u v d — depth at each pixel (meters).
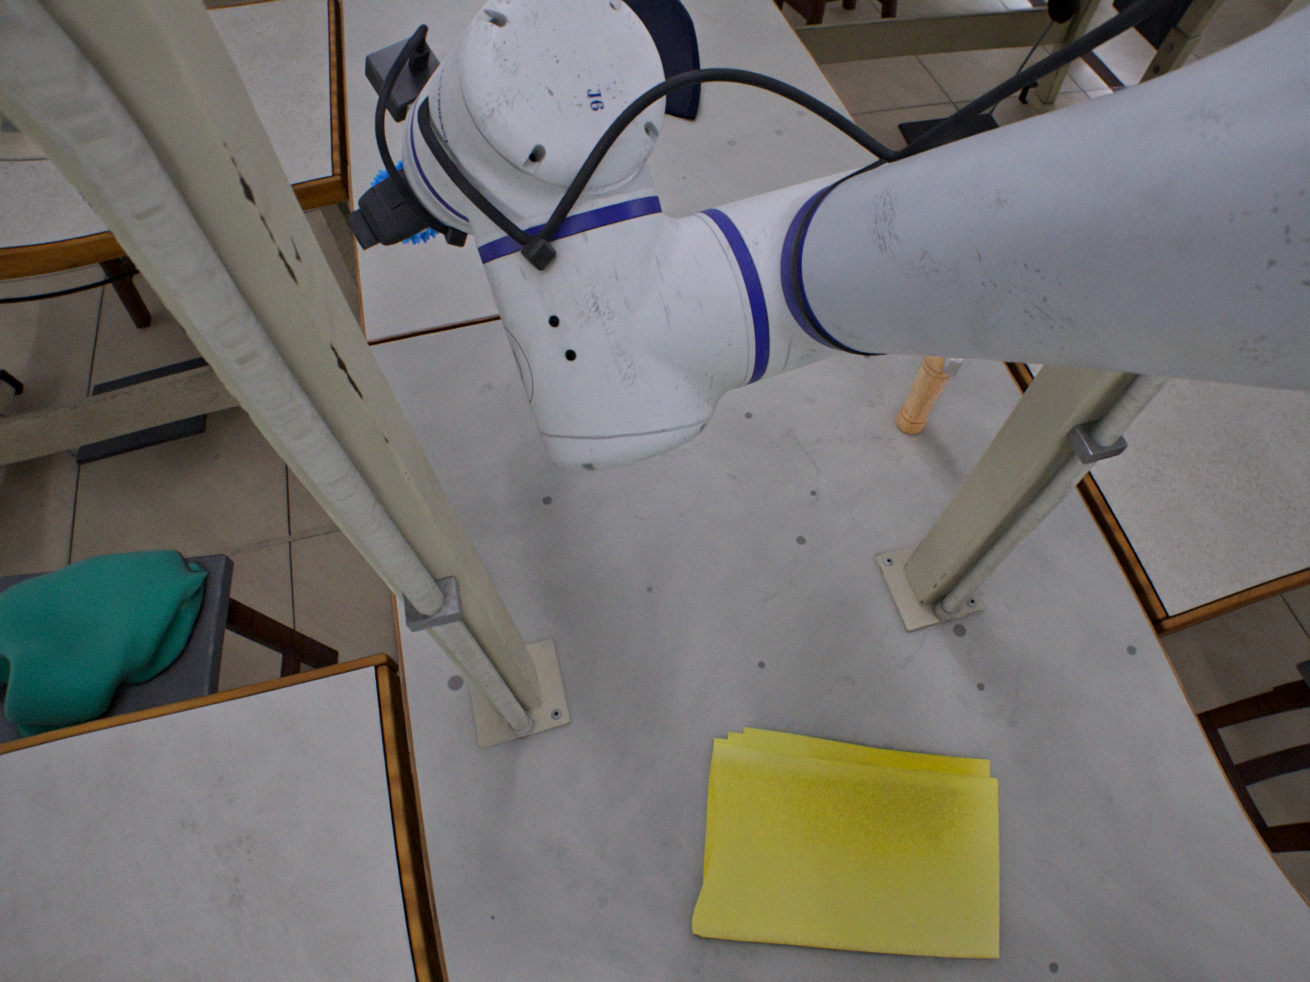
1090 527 0.765
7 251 0.948
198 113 0.168
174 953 0.581
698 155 1.022
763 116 1.063
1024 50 2.445
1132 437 0.817
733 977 0.582
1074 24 1.984
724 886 0.604
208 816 0.632
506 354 0.864
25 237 0.961
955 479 0.791
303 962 0.581
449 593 0.403
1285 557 0.749
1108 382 0.417
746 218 0.402
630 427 0.394
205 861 0.615
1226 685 1.442
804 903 0.599
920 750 0.664
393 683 0.702
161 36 0.153
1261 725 1.404
